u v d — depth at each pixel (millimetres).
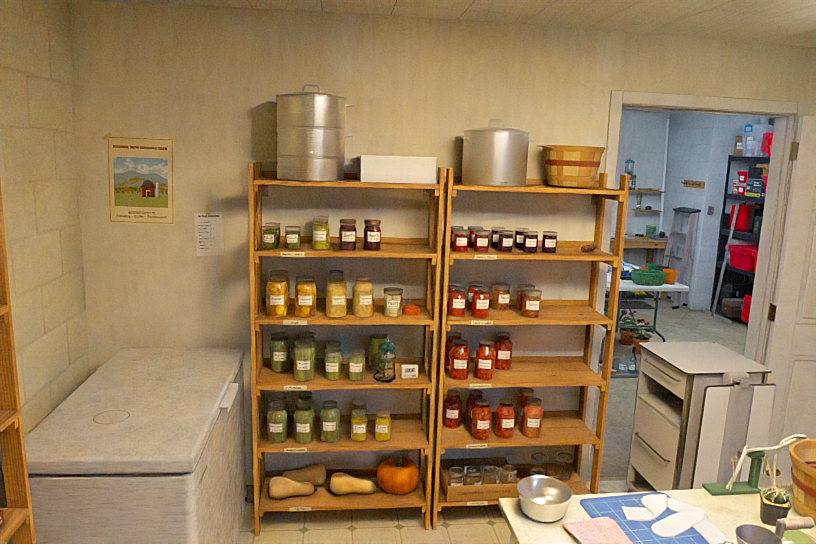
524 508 1767
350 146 2860
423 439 2917
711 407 2627
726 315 7281
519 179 2691
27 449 1850
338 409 3093
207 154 2792
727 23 2633
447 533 2927
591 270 3100
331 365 2786
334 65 2785
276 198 2865
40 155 2376
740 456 1920
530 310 2840
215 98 2751
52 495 1826
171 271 2871
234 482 2662
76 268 2741
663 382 2906
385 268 2987
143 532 1881
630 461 3213
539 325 3134
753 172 6838
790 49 3019
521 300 2958
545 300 3099
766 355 3275
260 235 2827
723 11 2436
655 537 1685
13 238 2182
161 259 2855
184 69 2713
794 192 3083
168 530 1889
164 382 2440
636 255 8534
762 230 3324
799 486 1773
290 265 2931
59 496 1829
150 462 1842
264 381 2766
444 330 2770
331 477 3120
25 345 2277
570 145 2694
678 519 1759
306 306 2709
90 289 2842
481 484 2998
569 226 3055
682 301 7870
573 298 3129
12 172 2166
